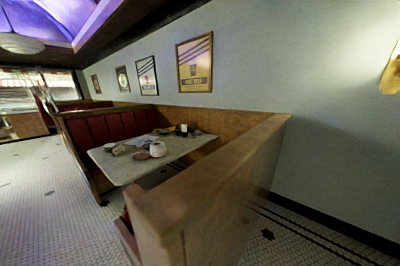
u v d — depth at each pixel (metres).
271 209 1.193
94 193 1.255
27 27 2.176
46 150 2.611
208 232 0.323
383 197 0.788
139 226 0.289
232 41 1.059
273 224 1.062
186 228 0.238
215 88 1.290
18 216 1.203
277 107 0.999
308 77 0.837
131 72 2.222
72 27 2.272
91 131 1.506
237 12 0.976
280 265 0.816
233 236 0.541
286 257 0.853
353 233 0.931
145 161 0.941
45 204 1.325
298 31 0.803
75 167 1.975
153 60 1.737
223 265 0.531
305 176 1.021
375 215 0.835
